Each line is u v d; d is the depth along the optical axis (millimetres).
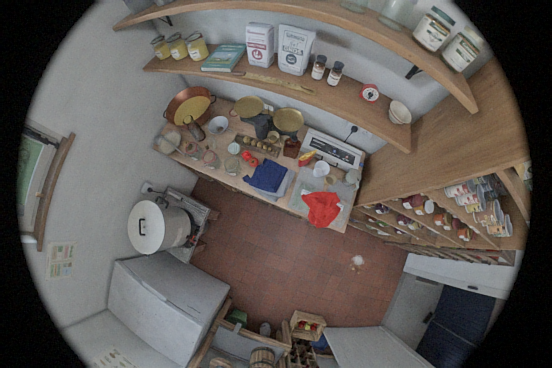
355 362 823
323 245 1685
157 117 901
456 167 285
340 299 1536
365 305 1506
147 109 787
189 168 1495
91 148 510
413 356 717
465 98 185
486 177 316
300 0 228
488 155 177
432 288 1498
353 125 768
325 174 839
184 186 1606
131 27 376
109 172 678
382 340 1095
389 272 1596
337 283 1584
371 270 1610
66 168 390
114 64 425
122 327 687
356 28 214
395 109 486
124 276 787
